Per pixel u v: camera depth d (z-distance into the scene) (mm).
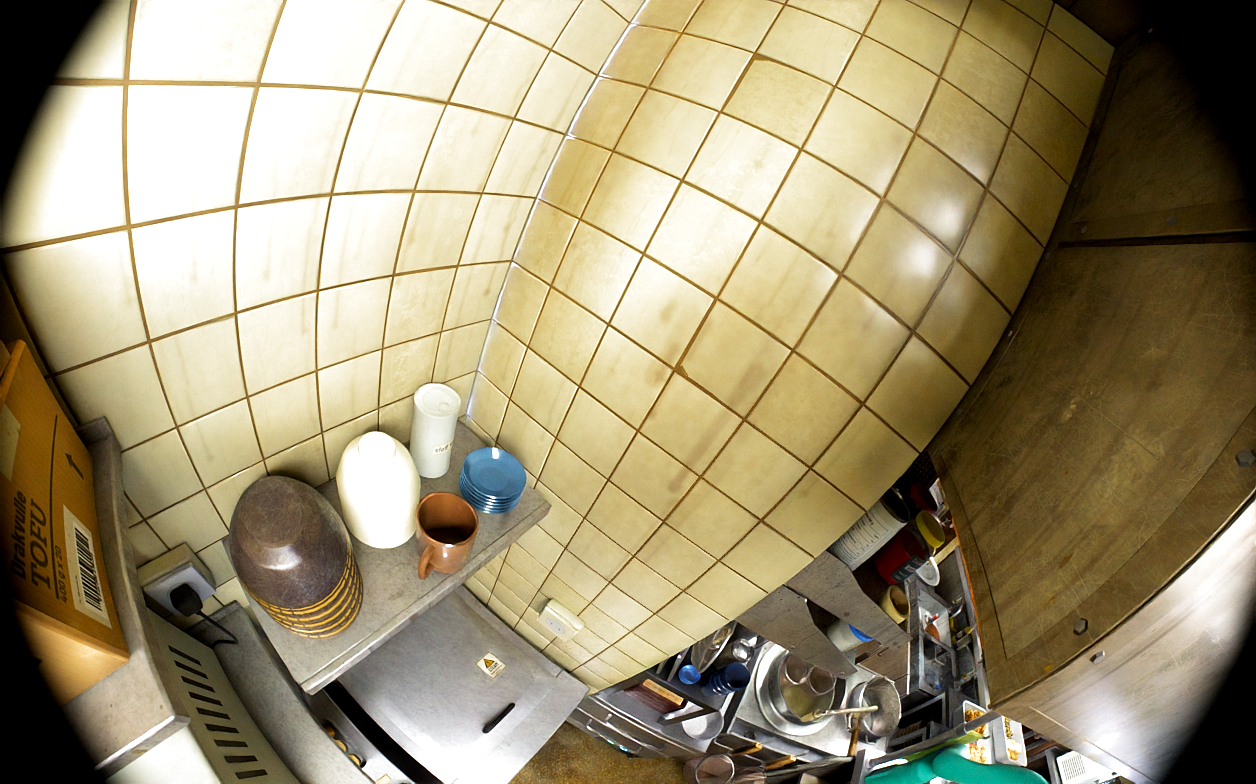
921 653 1240
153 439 135
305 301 273
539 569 732
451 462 583
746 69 317
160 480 147
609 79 389
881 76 248
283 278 234
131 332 94
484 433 673
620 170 426
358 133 214
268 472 309
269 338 249
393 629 328
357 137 216
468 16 200
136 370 106
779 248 378
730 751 908
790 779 802
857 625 468
